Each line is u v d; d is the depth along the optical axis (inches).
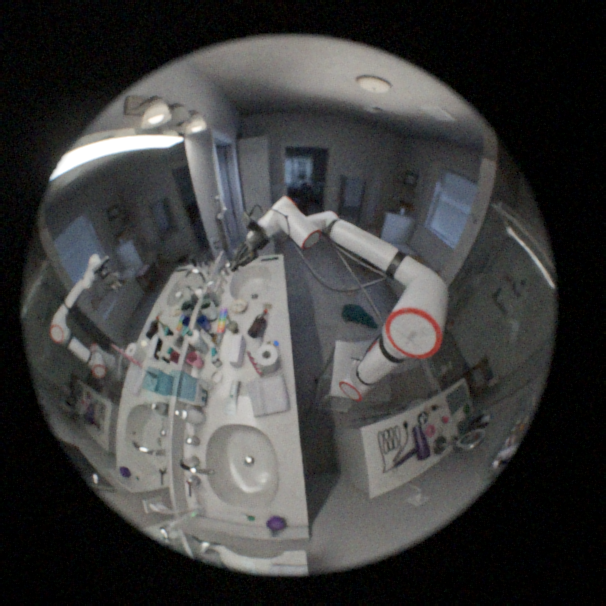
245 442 24.11
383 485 14.41
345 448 31.43
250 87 21.61
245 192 78.61
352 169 88.11
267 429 21.37
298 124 62.59
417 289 9.86
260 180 74.19
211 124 26.32
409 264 12.77
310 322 78.68
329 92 26.06
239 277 51.86
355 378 19.65
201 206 34.54
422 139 43.59
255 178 72.91
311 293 92.26
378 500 11.49
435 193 58.88
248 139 54.29
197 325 32.70
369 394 25.83
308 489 24.26
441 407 22.92
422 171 60.92
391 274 14.58
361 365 18.30
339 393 26.60
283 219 17.46
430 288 9.28
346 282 98.51
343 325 76.93
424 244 83.11
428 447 15.75
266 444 23.95
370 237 15.20
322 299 88.90
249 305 39.51
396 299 87.66
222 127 34.57
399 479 14.29
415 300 8.91
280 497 12.94
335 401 53.40
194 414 19.25
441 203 59.55
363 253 16.04
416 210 82.21
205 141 27.28
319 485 25.97
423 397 48.28
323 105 41.25
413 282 11.37
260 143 57.17
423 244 84.10
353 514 9.60
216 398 24.52
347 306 81.71
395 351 11.26
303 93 29.45
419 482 10.79
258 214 90.39
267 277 53.72
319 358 65.96
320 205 227.99
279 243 134.32
